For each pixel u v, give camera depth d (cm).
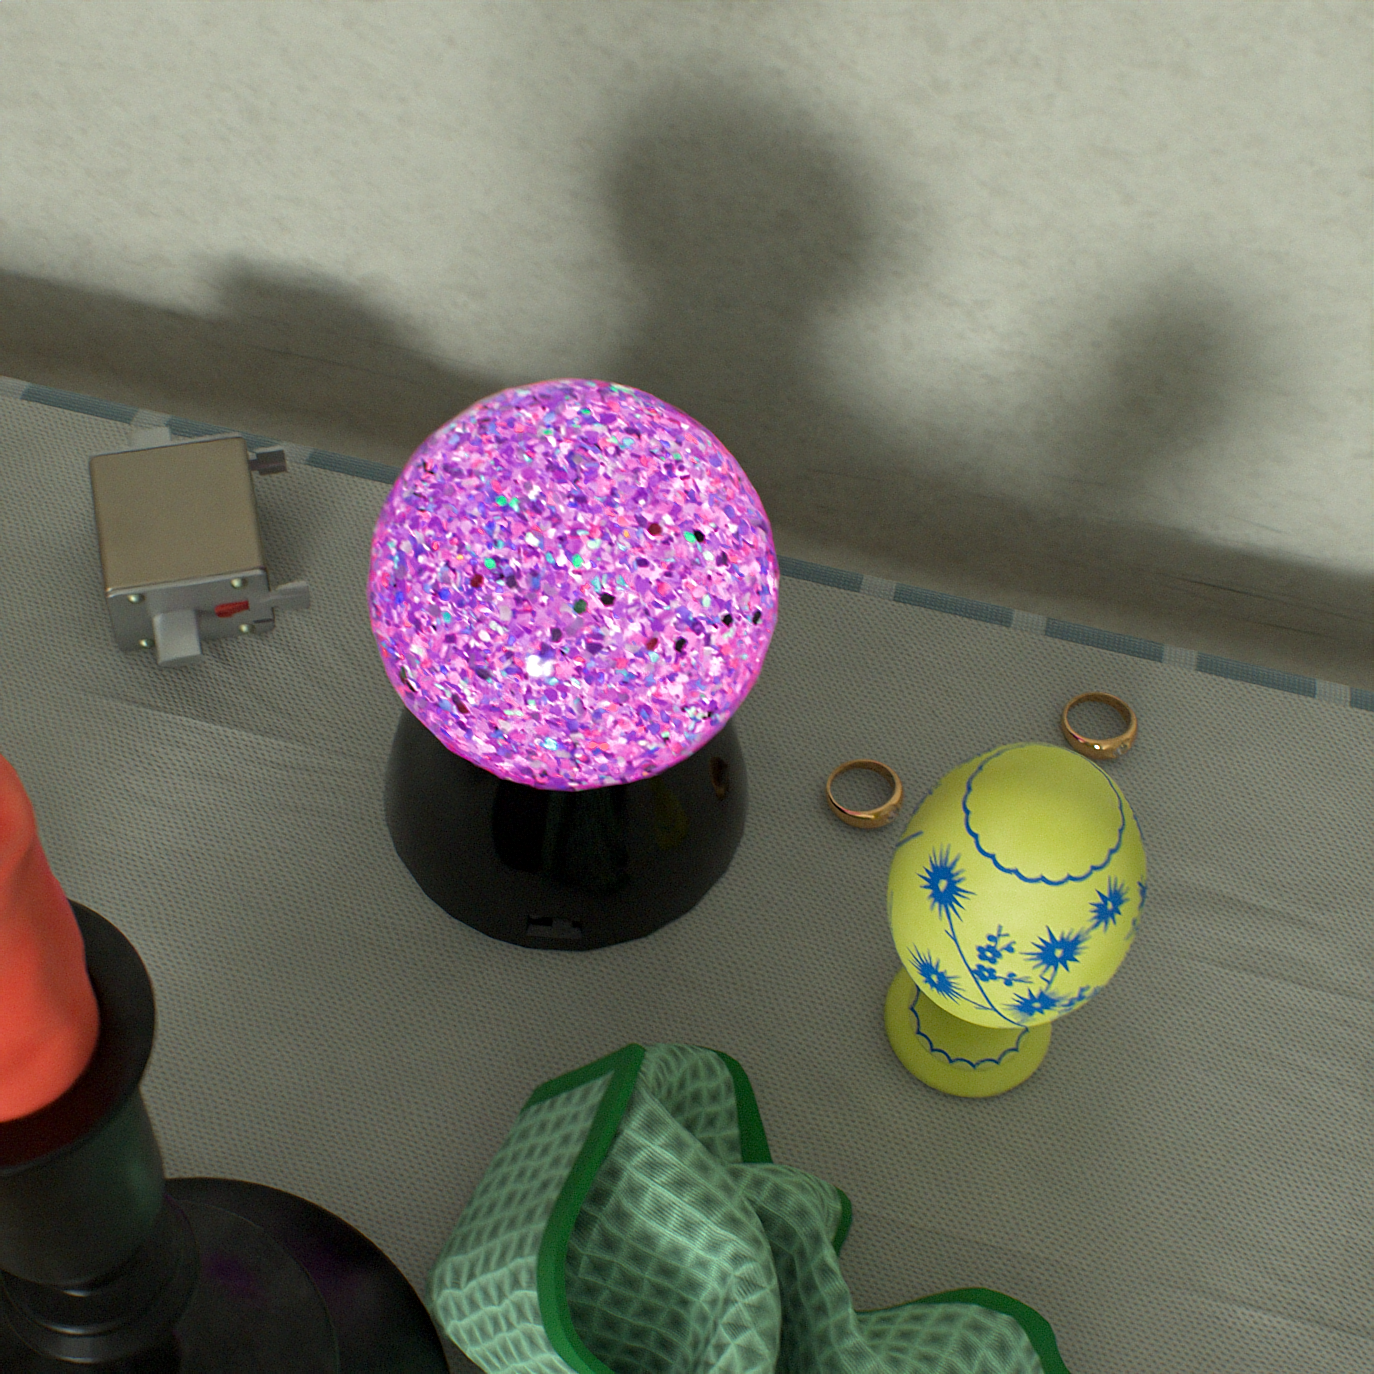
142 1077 37.4
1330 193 63.0
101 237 76.4
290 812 67.7
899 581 81.3
